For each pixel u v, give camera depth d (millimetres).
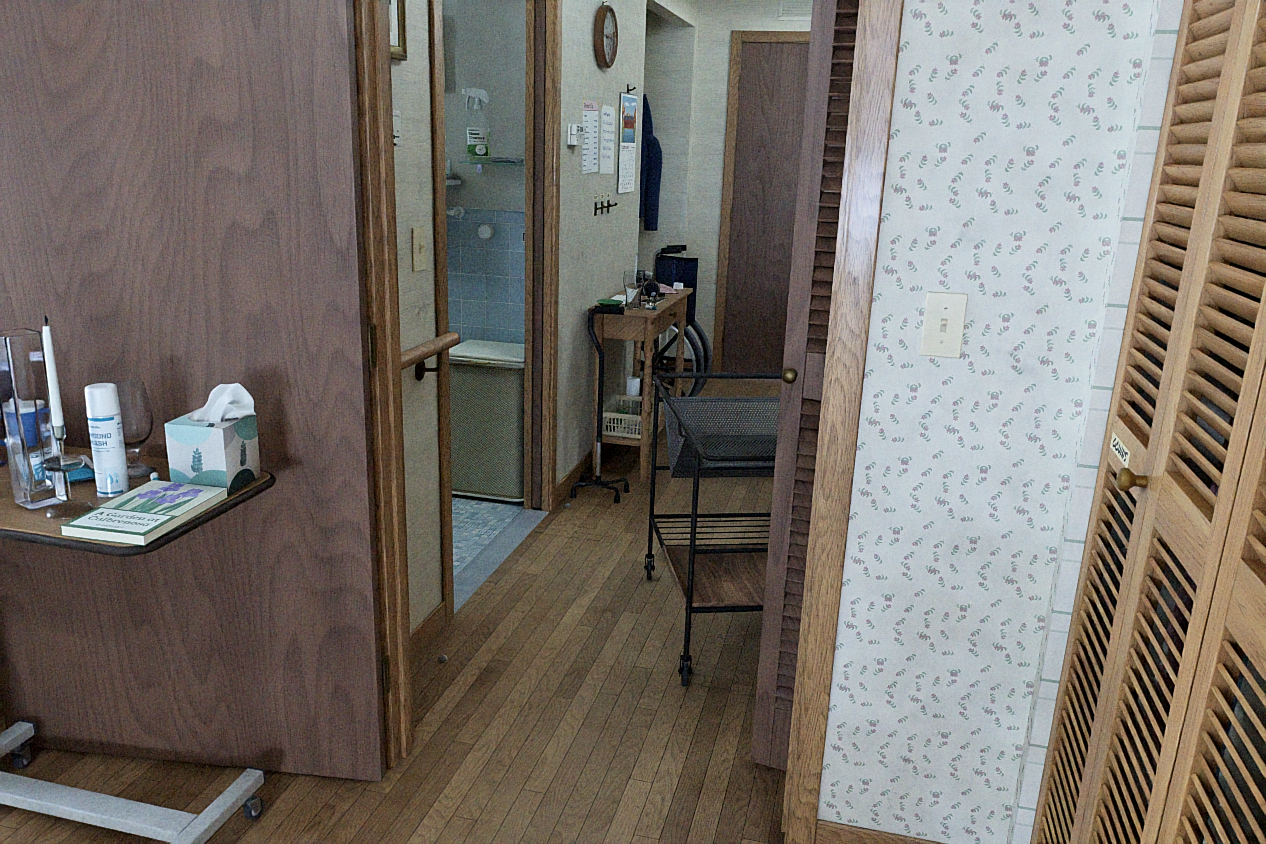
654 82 5836
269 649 2143
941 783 1955
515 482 3906
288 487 2026
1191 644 1141
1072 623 1727
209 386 1980
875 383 1771
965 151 1629
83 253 1928
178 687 2197
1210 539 1117
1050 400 1704
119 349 1978
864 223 1687
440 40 2514
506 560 3424
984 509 1784
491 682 2657
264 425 1992
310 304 1908
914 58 1610
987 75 1591
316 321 1917
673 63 5780
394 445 2095
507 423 3842
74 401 2022
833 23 1847
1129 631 1387
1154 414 1378
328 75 1781
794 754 2016
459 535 3621
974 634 1853
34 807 1977
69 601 2162
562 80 3514
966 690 1888
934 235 1677
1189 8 1417
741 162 5935
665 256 5093
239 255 1895
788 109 5787
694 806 2191
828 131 1923
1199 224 1272
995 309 1686
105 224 1906
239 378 1968
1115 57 1540
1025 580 1801
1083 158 1589
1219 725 1050
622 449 4702
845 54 1866
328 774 2221
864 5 1641
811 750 1990
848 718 1966
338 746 2196
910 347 1738
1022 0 1550
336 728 2183
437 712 2510
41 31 1813
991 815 1947
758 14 5685
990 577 1816
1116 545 1542
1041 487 1749
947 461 1777
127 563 2119
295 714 2184
